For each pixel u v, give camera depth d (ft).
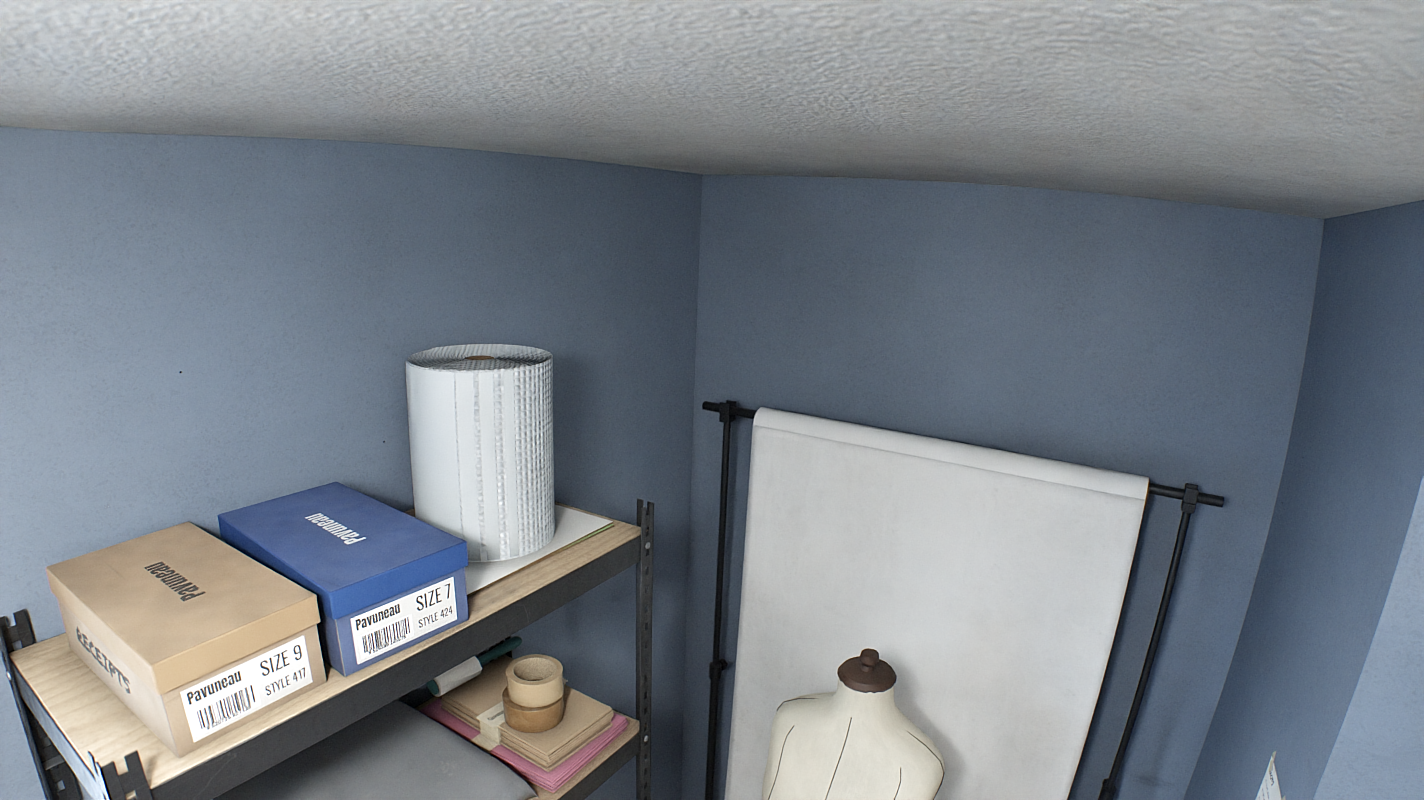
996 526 5.265
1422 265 2.622
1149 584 5.405
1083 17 1.151
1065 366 5.478
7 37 1.259
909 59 1.655
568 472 5.835
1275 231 4.504
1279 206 3.997
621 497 6.496
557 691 4.274
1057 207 5.282
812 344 6.530
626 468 6.493
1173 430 5.135
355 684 2.714
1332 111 1.467
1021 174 4.375
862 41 1.524
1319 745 2.849
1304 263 4.438
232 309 3.357
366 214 3.936
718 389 7.103
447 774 3.709
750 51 1.696
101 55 1.431
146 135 2.819
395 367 4.295
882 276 6.094
